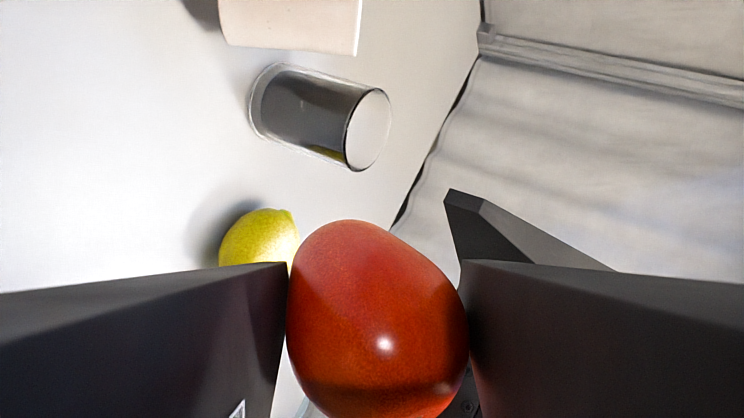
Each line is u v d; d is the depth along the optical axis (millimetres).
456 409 200
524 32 932
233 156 483
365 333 82
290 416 789
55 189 343
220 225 499
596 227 801
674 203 779
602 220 796
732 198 755
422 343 83
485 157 909
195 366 51
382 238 99
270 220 489
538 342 57
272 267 90
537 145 877
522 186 855
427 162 925
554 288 52
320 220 667
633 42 840
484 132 916
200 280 59
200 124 434
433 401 85
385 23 644
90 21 326
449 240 867
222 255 477
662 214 783
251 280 75
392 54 687
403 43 704
